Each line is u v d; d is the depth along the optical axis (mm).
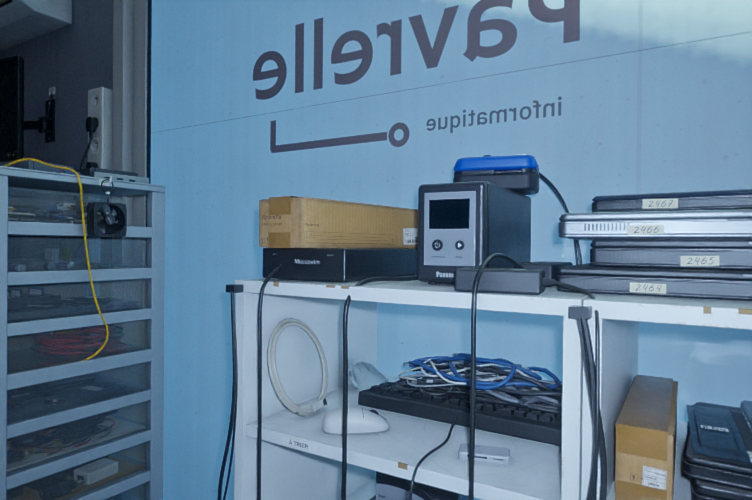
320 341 963
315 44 1304
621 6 943
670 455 540
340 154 1265
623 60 941
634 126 932
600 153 961
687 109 890
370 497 1035
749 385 845
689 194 593
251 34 1417
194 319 1537
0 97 1706
